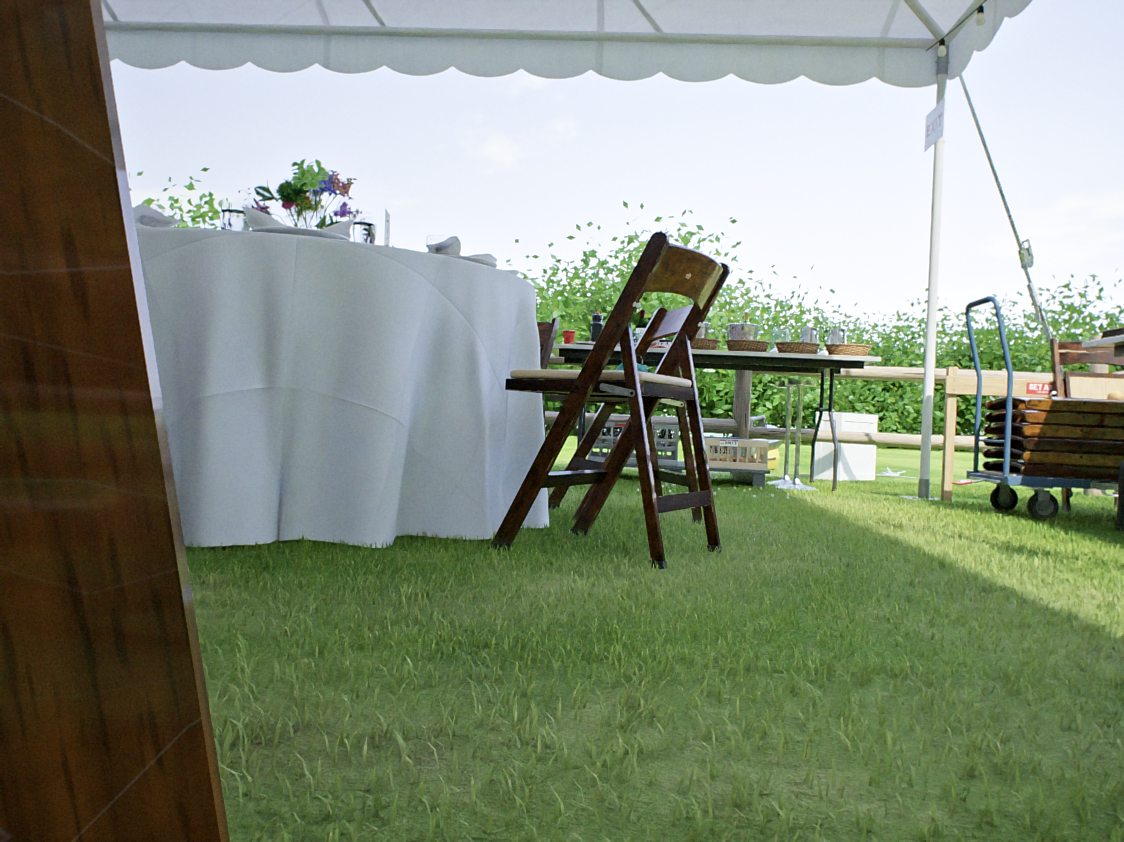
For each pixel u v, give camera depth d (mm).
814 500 4531
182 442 2274
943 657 1425
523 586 1813
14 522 83
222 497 2147
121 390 90
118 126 91
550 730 940
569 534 2681
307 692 1105
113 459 89
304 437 2285
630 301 2199
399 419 2317
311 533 2318
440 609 1609
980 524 3585
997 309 3994
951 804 838
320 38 5201
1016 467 4362
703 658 1352
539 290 18479
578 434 5244
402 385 2331
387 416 2295
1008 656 1451
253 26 5160
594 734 1003
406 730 989
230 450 2165
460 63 5153
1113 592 2061
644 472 2196
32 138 83
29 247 83
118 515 90
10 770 83
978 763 927
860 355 5163
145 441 92
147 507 92
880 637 1545
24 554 83
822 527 3175
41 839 85
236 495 2158
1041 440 3936
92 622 88
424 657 1288
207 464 2145
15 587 83
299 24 5192
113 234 89
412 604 1613
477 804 809
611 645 1361
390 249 2360
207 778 98
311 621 1474
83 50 86
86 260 87
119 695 91
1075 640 1591
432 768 886
